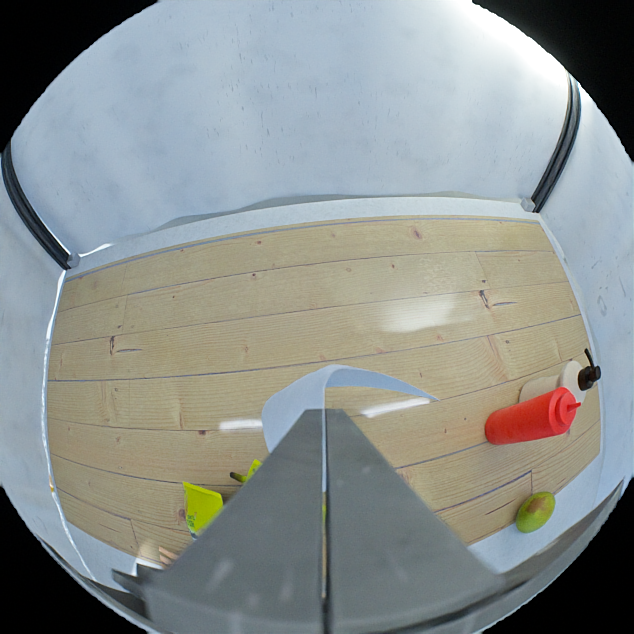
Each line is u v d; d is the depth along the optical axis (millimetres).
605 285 349
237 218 534
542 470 315
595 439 308
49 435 355
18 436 251
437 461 349
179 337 437
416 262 478
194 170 438
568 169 365
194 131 363
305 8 180
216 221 535
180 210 532
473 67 256
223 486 345
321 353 420
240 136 402
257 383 405
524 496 302
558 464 311
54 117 177
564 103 211
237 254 497
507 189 530
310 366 413
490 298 447
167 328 445
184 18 140
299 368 413
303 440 73
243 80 305
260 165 471
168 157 401
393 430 372
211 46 225
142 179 427
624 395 257
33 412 343
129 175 402
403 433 369
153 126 332
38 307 416
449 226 512
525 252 488
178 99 297
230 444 370
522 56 154
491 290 453
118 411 387
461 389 388
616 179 185
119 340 439
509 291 451
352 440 72
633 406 203
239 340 432
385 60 274
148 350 430
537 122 323
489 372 395
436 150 445
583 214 377
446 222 517
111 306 468
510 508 298
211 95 311
